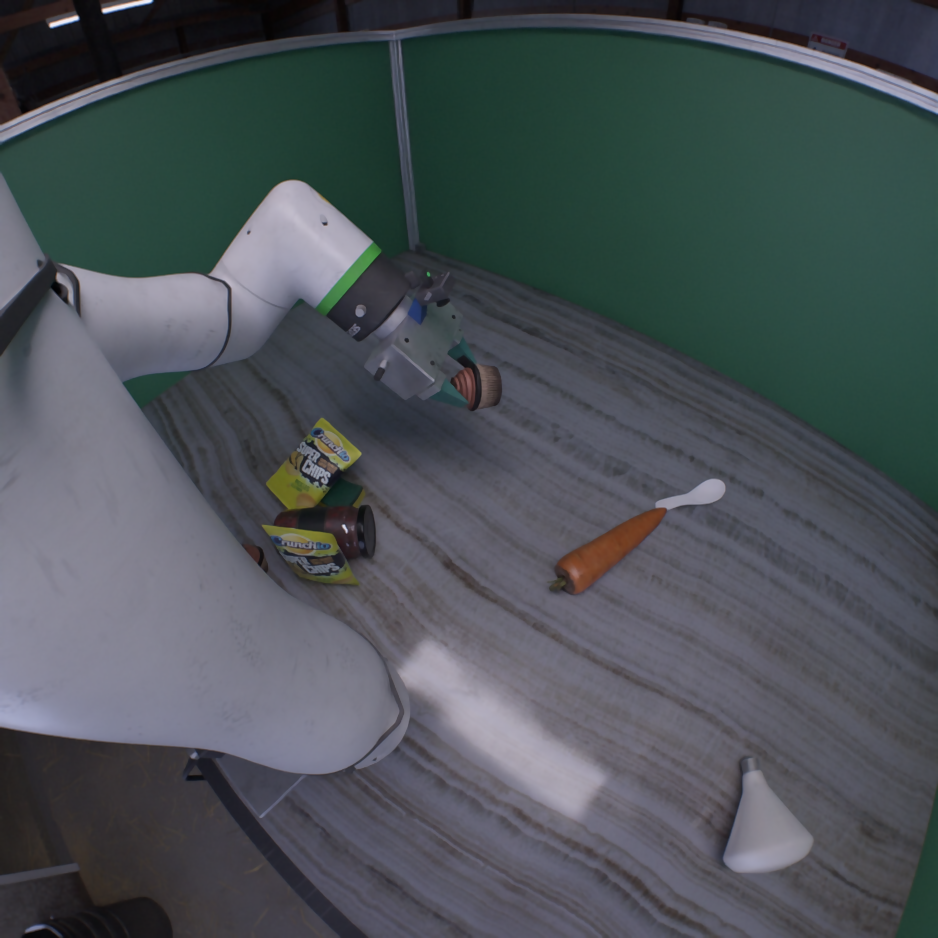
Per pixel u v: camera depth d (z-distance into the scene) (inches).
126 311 8.89
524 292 45.23
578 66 25.10
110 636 2.56
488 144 36.15
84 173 19.70
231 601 4.49
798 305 27.01
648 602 23.21
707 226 28.46
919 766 13.76
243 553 5.54
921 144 13.05
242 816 15.57
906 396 23.57
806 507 26.76
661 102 23.56
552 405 33.60
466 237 47.28
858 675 18.49
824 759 15.81
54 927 14.07
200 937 24.45
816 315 26.32
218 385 36.62
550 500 27.95
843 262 22.16
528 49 26.14
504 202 40.31
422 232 51.42
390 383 18.50
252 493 28.60
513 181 37.73
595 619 22.76
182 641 3.48
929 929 6.81
